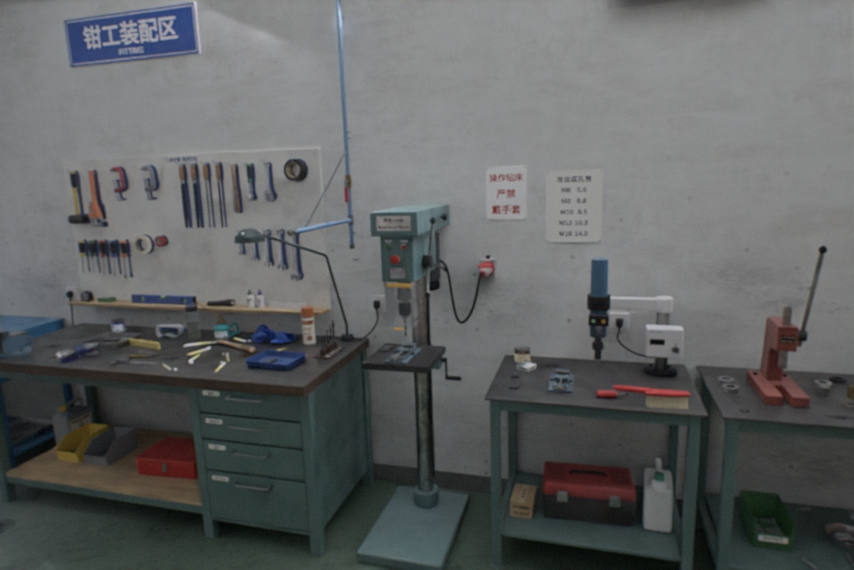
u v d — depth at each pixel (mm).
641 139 2563
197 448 2716
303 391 2434
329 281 3139
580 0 2527
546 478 2584
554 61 2604
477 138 2767
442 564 2487
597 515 2528
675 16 2436
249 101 3070
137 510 3058
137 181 3347
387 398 3175
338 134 2963
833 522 2487
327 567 2560
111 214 3445
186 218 3255
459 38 2702
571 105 2619
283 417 2541
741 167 2473
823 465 2606
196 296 3383
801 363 2552
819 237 2440
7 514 3062
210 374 2621
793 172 2422
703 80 2451
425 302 2729
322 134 2988
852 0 2255
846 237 2412
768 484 2690
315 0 2863
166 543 2769
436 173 2856
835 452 2582
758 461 2683
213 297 3350
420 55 2769
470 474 3117
